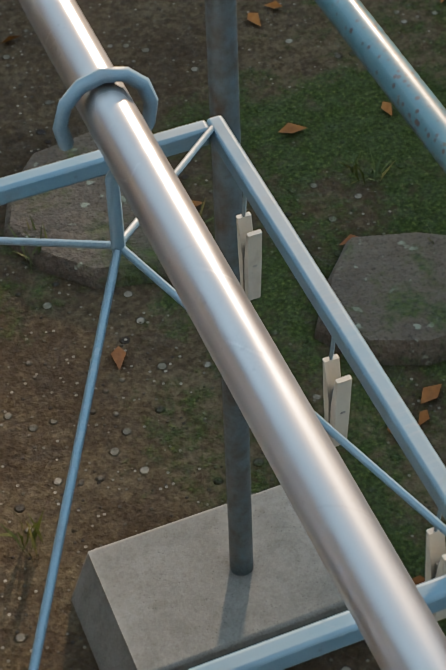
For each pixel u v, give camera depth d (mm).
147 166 790
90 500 2984
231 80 2090
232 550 2702
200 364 3202
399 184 3538
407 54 3848
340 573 634
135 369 3199
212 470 3021
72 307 3321
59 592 2849
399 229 3442
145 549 2779
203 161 3614
